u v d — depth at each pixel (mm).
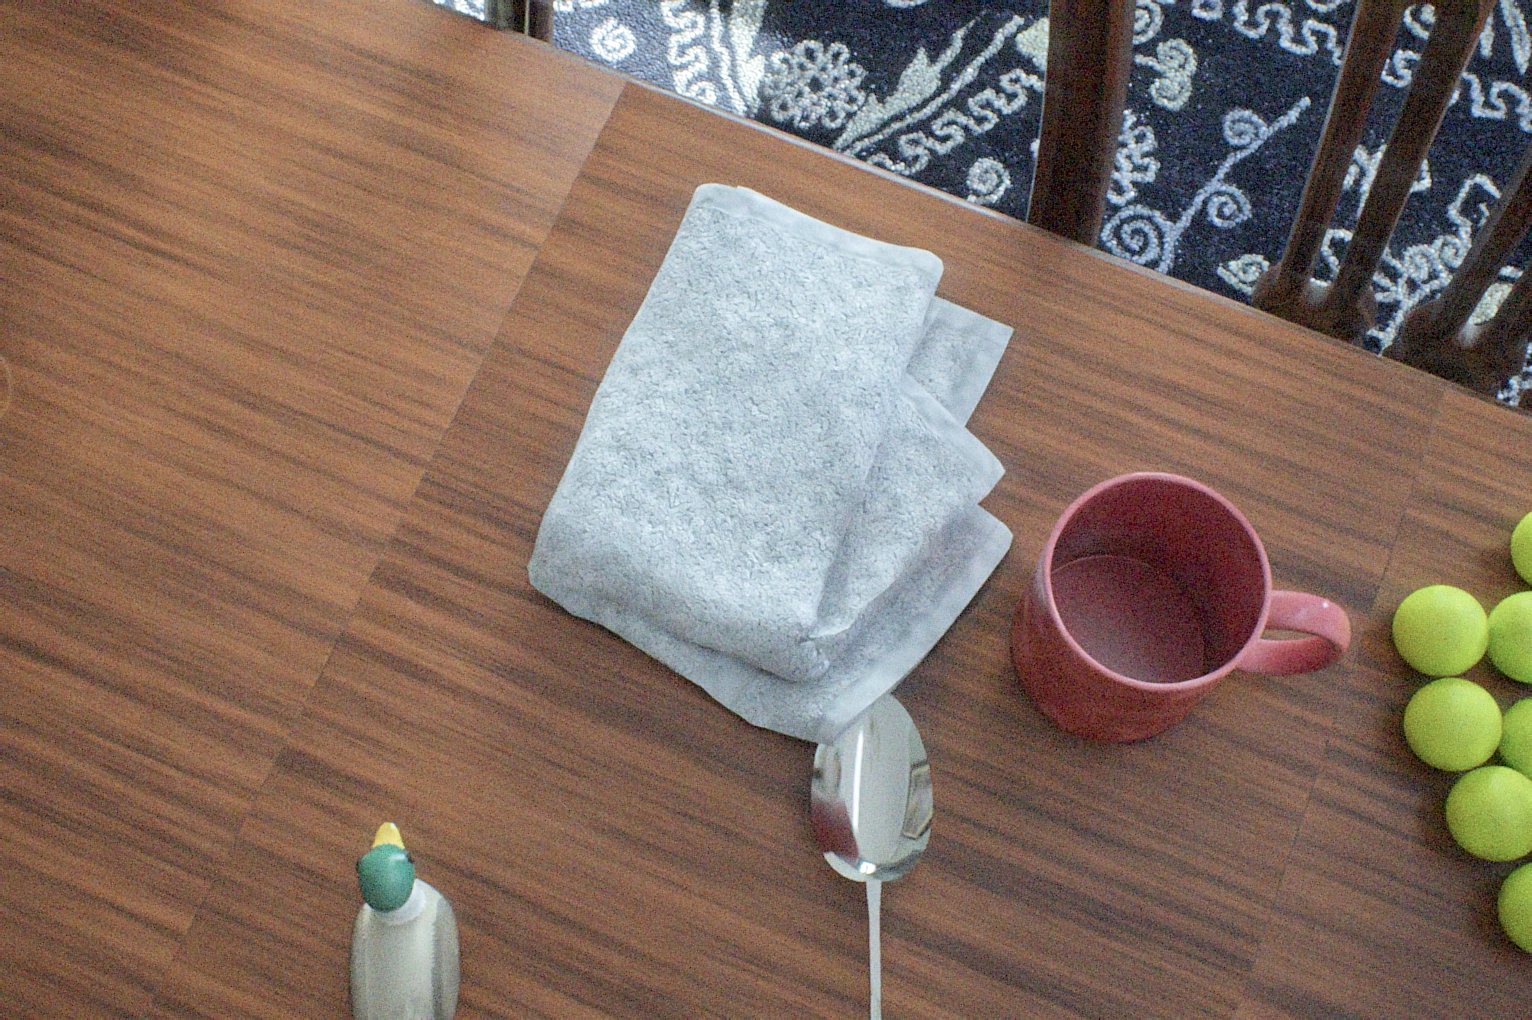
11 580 745
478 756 722
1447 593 710
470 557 748
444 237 794
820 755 711
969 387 768
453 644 737
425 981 667
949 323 777
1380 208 844
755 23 1722
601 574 710
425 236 795
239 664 734
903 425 746
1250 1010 691
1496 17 1724
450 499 756
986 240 794
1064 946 699
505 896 705
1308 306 915
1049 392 771
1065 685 673
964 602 736
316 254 792
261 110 814
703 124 812
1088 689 658
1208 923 701
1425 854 710
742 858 709
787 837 712
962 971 696
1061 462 761
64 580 745
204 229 796
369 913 677
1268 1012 691
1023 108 1693
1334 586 744
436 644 737
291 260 791
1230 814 715
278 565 747
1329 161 828
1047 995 693
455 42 826
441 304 784
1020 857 709
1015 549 749
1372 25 766
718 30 1719
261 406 769
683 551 712
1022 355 777
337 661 734
